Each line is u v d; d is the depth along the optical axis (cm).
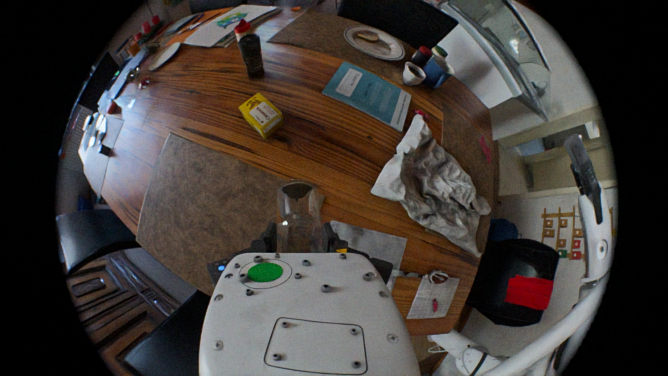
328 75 35.7
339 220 34.1
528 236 96.8
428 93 41.9
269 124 28.6
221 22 27.9
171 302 75.4
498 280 75.8
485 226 43.3
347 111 36.0
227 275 8.2
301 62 34.6
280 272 8.8
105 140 17.9
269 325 5.3
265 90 32.5
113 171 20.7
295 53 34.5
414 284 36.7
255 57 24.7
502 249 80.4
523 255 62.9
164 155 26.6
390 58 37.6
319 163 34.0
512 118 64.8
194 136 28.7
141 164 24.6
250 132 31.5
